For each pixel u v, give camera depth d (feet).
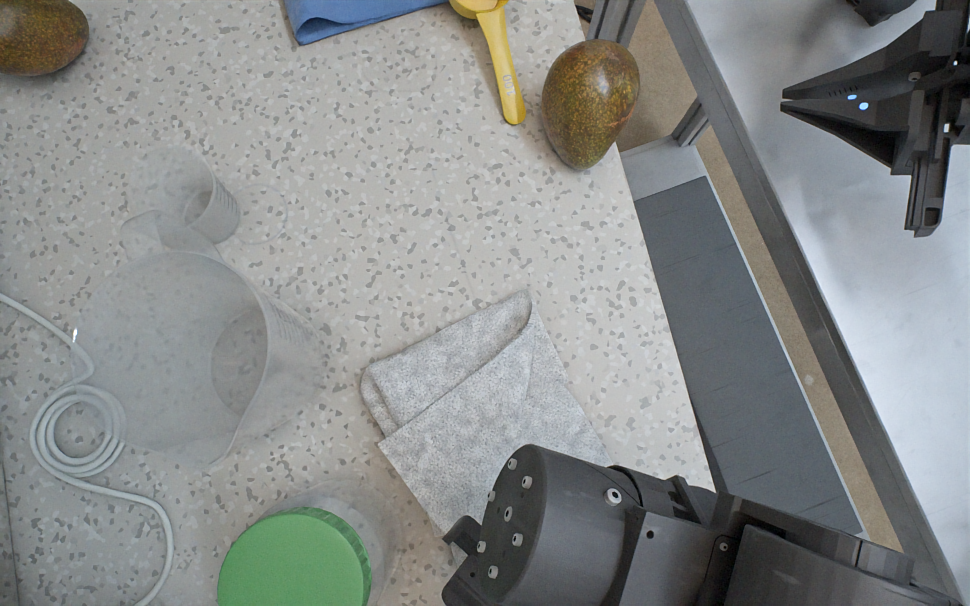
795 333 4.448
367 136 1.679
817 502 3.481
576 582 0.695
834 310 1.577
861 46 1.683
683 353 3.622
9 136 1.701
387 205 1.648
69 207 1.666
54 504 1.549
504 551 0.758
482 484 1.439
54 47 1.592
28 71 1.598
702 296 3.670
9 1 1.497
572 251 1.619
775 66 1.680
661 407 1.555
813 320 1.678
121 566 1.523
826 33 1.691
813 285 1.607
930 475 1.511
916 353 1.556
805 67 1.677
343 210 1.649
